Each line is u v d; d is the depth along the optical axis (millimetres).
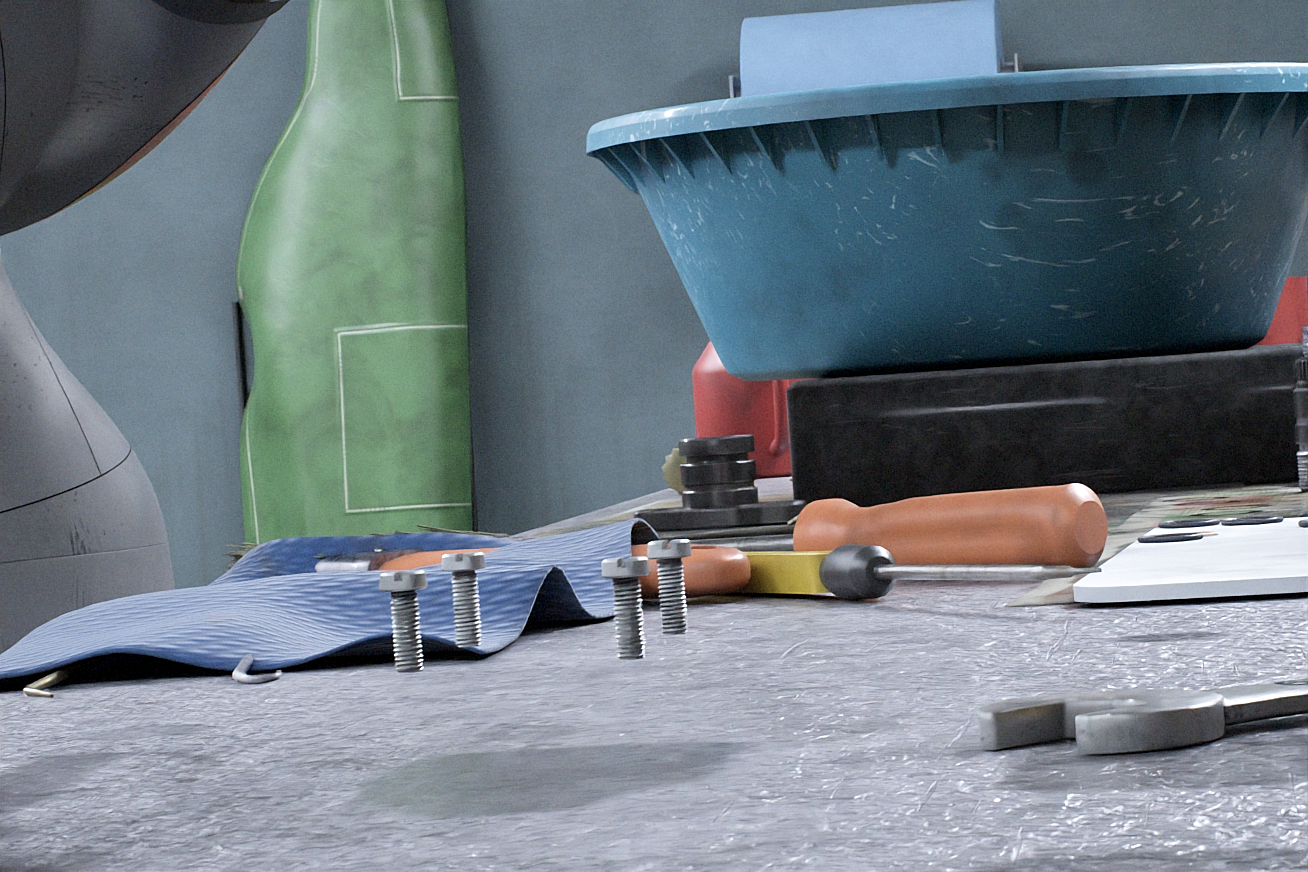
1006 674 821
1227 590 991
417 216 3810
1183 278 1763
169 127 1489
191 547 3940
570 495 3885
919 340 1756
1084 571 981
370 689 897
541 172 3879
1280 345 1973
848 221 1744
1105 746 650
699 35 3853
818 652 917
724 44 3850
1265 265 1804
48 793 708
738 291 1804
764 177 1757
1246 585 990
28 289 3956
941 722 727
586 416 3880
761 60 3679
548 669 921
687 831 585
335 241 3823
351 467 3812
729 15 3849
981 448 1684
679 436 3868
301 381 3820
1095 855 527
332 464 3811
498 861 565
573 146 3874
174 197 3932
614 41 3865
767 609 1084
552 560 1134
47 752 792
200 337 3933
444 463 3802
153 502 1465
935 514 1161
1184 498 1573
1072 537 1130
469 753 729
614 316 3873
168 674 990
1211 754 641
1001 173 1719
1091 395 1676
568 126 3874
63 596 1407
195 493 3938
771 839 569
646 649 964
